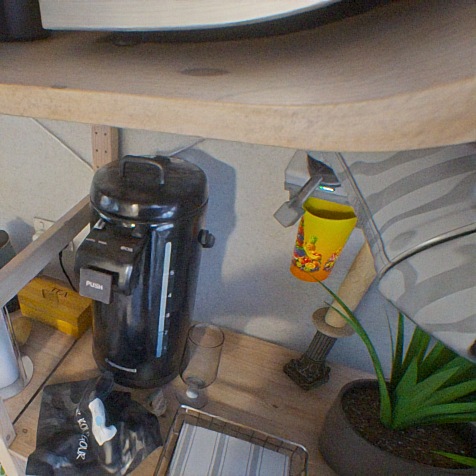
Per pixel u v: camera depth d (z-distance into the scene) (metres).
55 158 0.849
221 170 0.695
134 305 0.636
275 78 0.202
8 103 0.236
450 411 0.506
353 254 0.680
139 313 0.645
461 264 0.254
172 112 0.194
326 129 0.169
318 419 0.729
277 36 0.269
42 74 0.243
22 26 0.329
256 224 0.729
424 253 0.270
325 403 0.754
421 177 0.297
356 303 0.640
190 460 0.644
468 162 0.293
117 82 0.218
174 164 0.588
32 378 0.832
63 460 0.682
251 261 0.785
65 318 0.888
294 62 0.219
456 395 0.478
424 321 0.271
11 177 0.947
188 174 0.560
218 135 0.191
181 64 0.244
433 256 0.265
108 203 0.541
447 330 0.257
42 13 0.268
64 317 0.887
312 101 0.169
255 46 0.260
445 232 0.271
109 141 0.711
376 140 0.166
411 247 0.280
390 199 0.304
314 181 0.444
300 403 0.757
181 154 0.711
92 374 0.832
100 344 0.761
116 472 0.666
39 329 0.943
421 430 0.591
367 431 0.590
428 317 0.266
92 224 0.602
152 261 0.573
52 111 0.225
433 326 0.265
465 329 0.248
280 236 0.722
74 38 0.341
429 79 0.160
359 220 0.334
